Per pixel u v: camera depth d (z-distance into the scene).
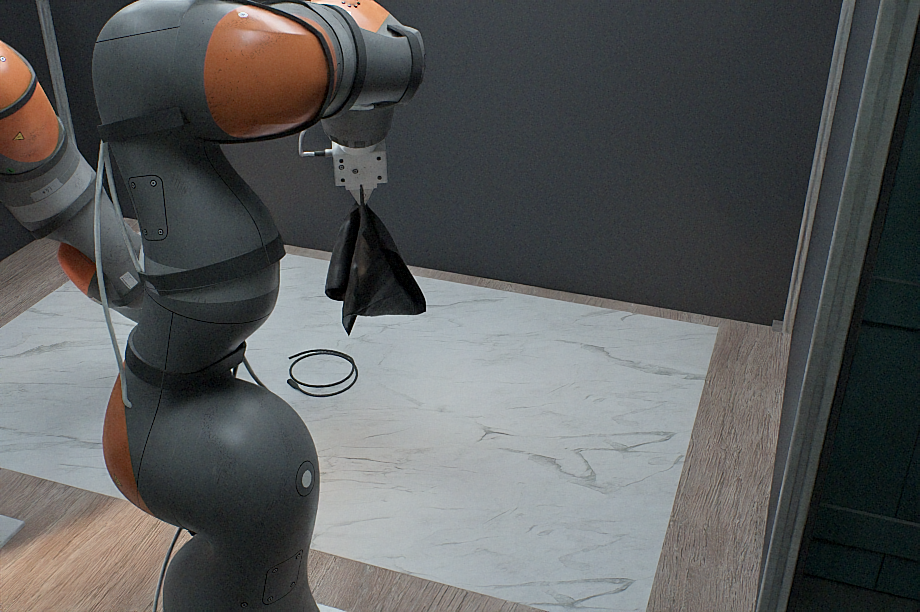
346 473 1.673
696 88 1.908
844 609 2.413
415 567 1.488
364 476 1.667
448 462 1.699
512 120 2.064
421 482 1.654
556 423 1.794
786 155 1.911
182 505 1.055
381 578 1.470
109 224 1.575
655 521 1.574
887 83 0.570
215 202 0.984
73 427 1.781
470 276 2.271
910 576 2.398
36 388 1.885
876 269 2.080
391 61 1.240
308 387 1.889
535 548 1.522
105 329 2.069
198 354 1.027
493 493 1.631
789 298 2.021
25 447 1.732
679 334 2.056
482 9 1.976
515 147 2.090
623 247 2.114
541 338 2.041
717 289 2.087
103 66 0.952
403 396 1.865
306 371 1.936
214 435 1.044
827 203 1.380
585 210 2.103
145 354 1.036
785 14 1.795
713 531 1.556
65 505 1.605
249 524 1.060
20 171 1.444
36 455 1.713
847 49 1.704
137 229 2.479
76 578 1.469
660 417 1.810
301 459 1.084
